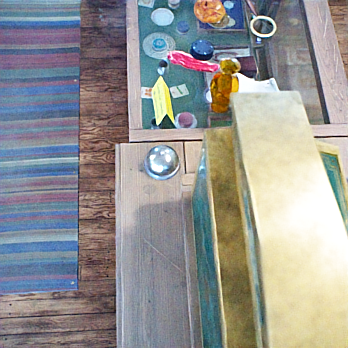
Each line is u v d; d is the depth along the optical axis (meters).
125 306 1.017
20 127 2.211
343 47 2.501
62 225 2.030
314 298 0.509
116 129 2.237
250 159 0.590
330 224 0.535
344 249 0.520
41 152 2.165
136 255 1.063
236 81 1.229
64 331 1.861
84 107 2.277
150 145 1.177
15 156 2.150
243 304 0.629
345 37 2.529
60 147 2.180
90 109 2.274
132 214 1.102
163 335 0.997
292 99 0.658
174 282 1.043
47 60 2.371
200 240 0.838
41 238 2.003
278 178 0.573
